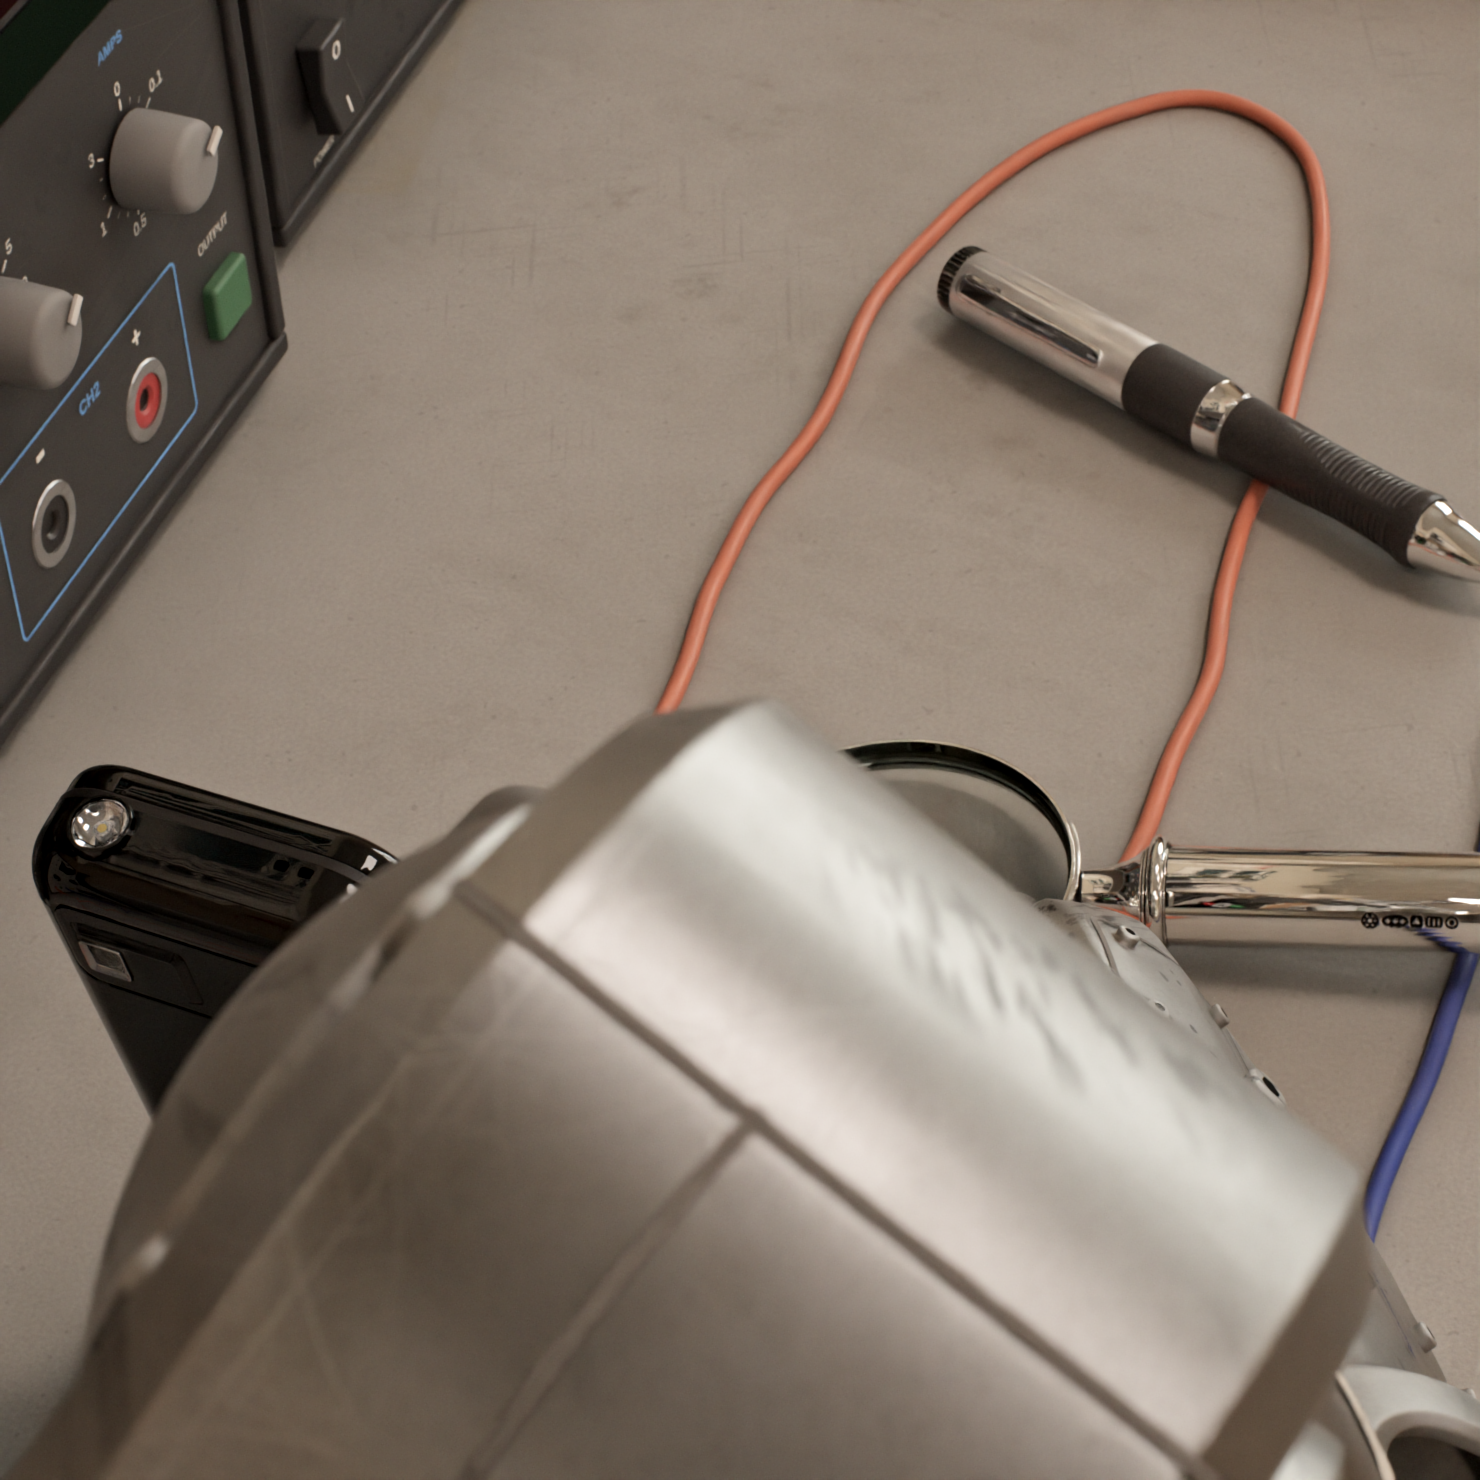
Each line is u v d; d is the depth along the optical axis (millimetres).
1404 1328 452
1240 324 792
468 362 798
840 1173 164
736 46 882
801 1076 166
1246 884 645
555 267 821
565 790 175
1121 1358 163
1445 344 784
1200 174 833
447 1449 161
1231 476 756
